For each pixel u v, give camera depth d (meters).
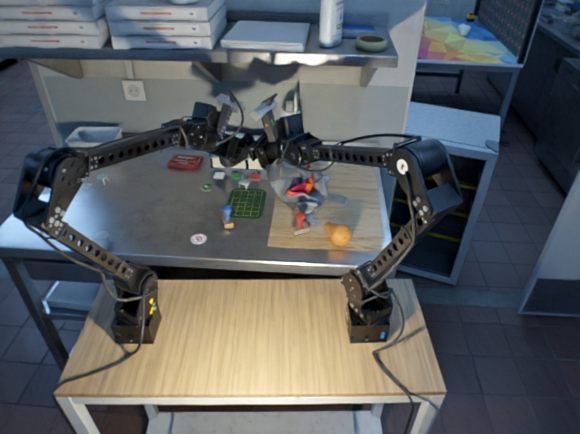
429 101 4.654
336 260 1.337
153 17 1.254
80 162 0.771
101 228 1.449
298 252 1.365
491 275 2.567
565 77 3.139
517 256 2.703
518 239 2.834
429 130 2.161
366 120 1.777
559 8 4.258
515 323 2.282
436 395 1.023
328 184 1.674
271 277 1.687
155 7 1.226
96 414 1.864
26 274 1.515
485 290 2.471
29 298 1.551
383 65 1.286
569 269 2.110
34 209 0.751
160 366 1.060
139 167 1.764
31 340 2.164
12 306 2.338
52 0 1.232
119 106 1.812
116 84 1.755
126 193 1.615
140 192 1.621
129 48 1.305
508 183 3.375
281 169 1.759
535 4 3.024
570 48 3.298
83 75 1.736
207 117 1.134
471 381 2.011
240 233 1.436
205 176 1.713
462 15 5.804
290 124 1.145
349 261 1.334
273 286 1.277
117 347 1.101
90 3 1.233
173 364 1.065
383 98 1.717
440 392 1.014
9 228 1.444
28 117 4.258
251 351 1.098
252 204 1.562
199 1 1.287
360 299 1.056
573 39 3.412
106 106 1.815
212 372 1.049
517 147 3.851
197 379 1.033
